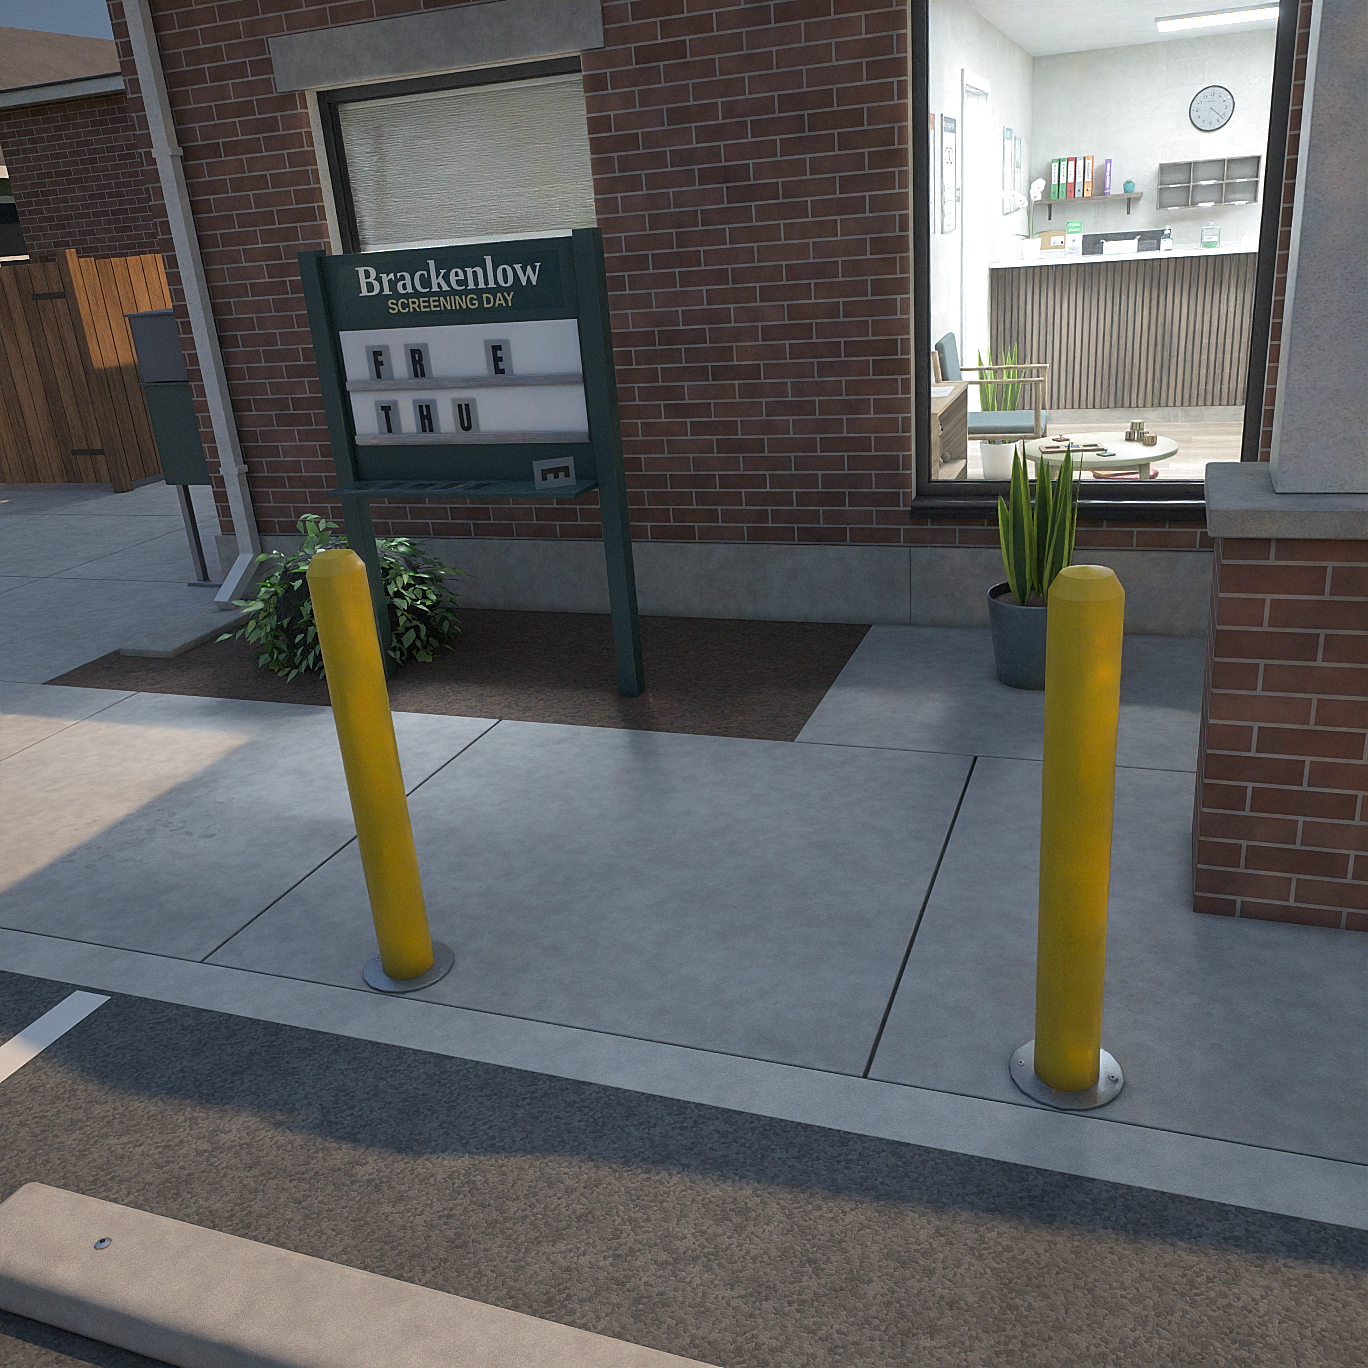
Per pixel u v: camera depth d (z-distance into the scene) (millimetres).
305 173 4875
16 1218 1950
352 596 2380
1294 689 2447
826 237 4262
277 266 5073
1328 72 2140
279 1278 1795
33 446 8776
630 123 4357
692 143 4306
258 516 5578
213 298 5240
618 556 4001
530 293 3809
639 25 4226
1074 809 1984
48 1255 1872
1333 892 2567
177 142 5028
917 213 4223
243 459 5492
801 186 4230
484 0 4381
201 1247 1863
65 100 10019
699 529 4831
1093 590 1857
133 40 4830
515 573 5175
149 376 5684
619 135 4386
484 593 5267
